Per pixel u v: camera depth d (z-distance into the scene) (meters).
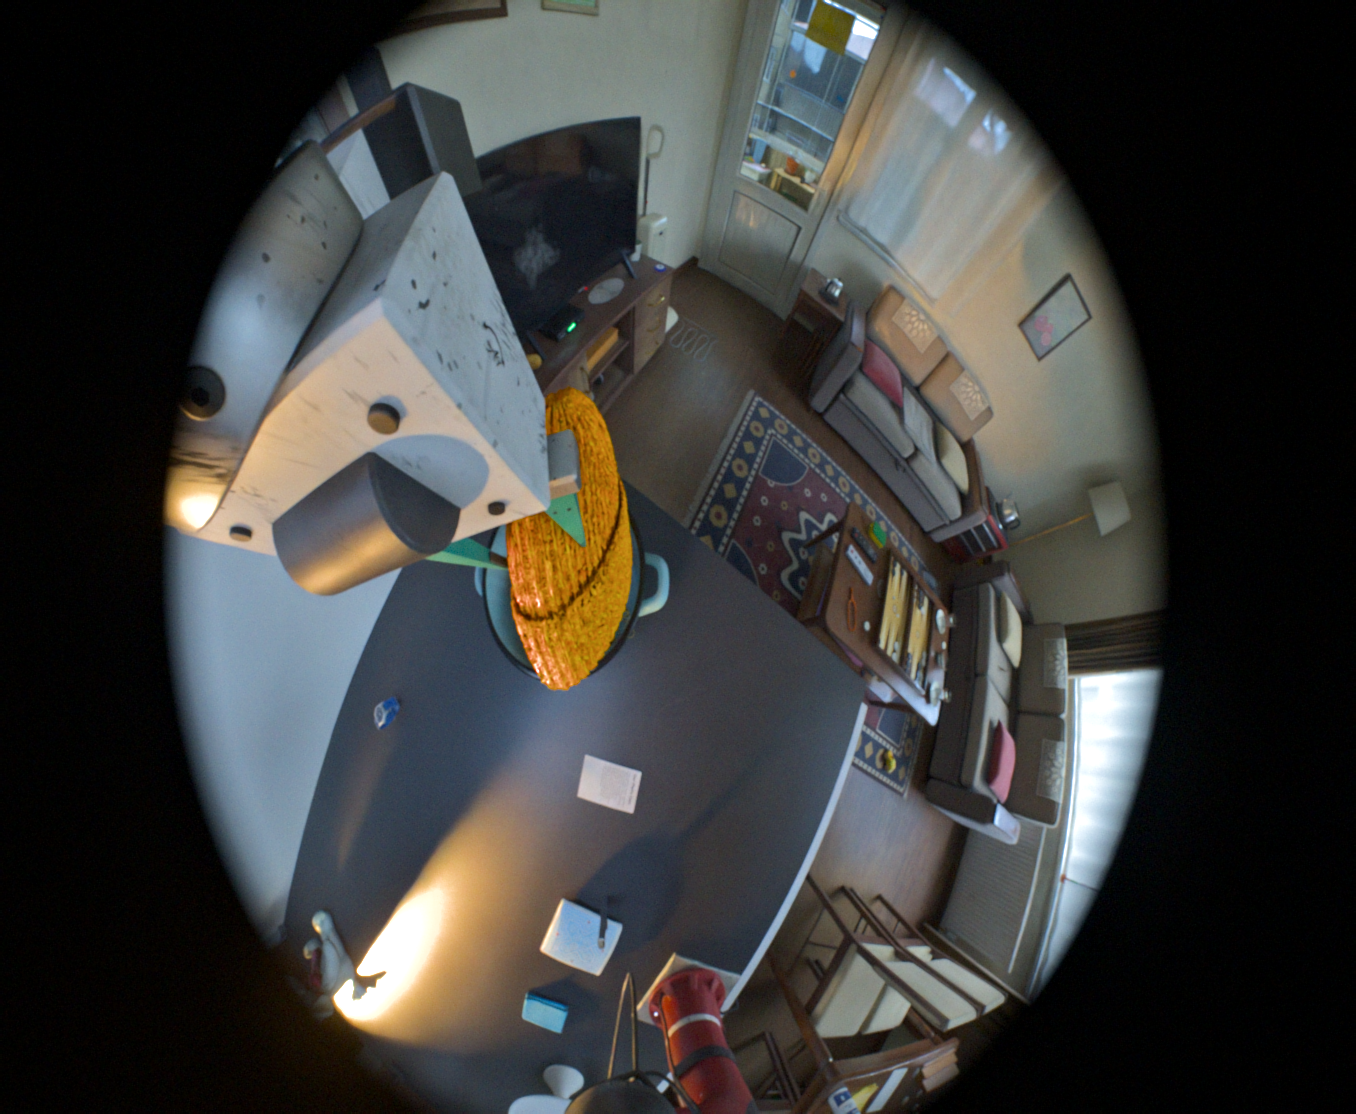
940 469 1.321
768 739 0.530
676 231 1.579
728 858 0.455
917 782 1.221
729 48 0.612
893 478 1.569
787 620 0.600
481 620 0.502
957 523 1.349
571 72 0.384
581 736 0.483
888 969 0.418
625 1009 0.321
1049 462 0.956
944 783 1.025
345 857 0.275
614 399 1.511
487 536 0.544
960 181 0.508
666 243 1.578
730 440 1.571
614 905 0.400
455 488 0.055
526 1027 0.263
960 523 1.328
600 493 0.222
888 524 1.642
